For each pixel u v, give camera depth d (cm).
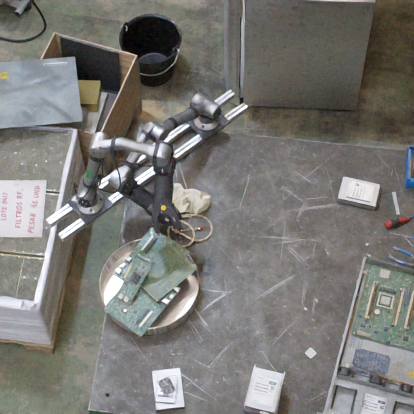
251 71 534.2
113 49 527.1
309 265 426.3
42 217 481.4
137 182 423.0
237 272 425.3
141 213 438.2
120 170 414.0
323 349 409.9
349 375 400.3
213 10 594.1
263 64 528.6
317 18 496.0
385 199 439.5
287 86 543.1
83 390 493.9
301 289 421.5
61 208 483.5
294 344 411.0
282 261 427.3
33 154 496.9
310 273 424.7
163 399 397.9
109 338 413.2
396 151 450.0
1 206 484.3
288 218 436.1
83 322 509.5
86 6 596.8
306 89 544.3
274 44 514.6
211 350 410.4
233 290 421.8
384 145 552.3
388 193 440.8
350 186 439.0
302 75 534.3
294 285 422.4
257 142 453.0
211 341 412.0
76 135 500.2
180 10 594.5
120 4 597.0
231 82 545.3
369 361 406.4
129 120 545.6
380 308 416.3
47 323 478.2
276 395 390.1
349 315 411.5
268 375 393.7
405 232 432.4
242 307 418.4
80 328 508.1
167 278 414.0
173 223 402.1
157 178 399.2
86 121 538.4
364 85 569.6
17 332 485.3
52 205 484.3
